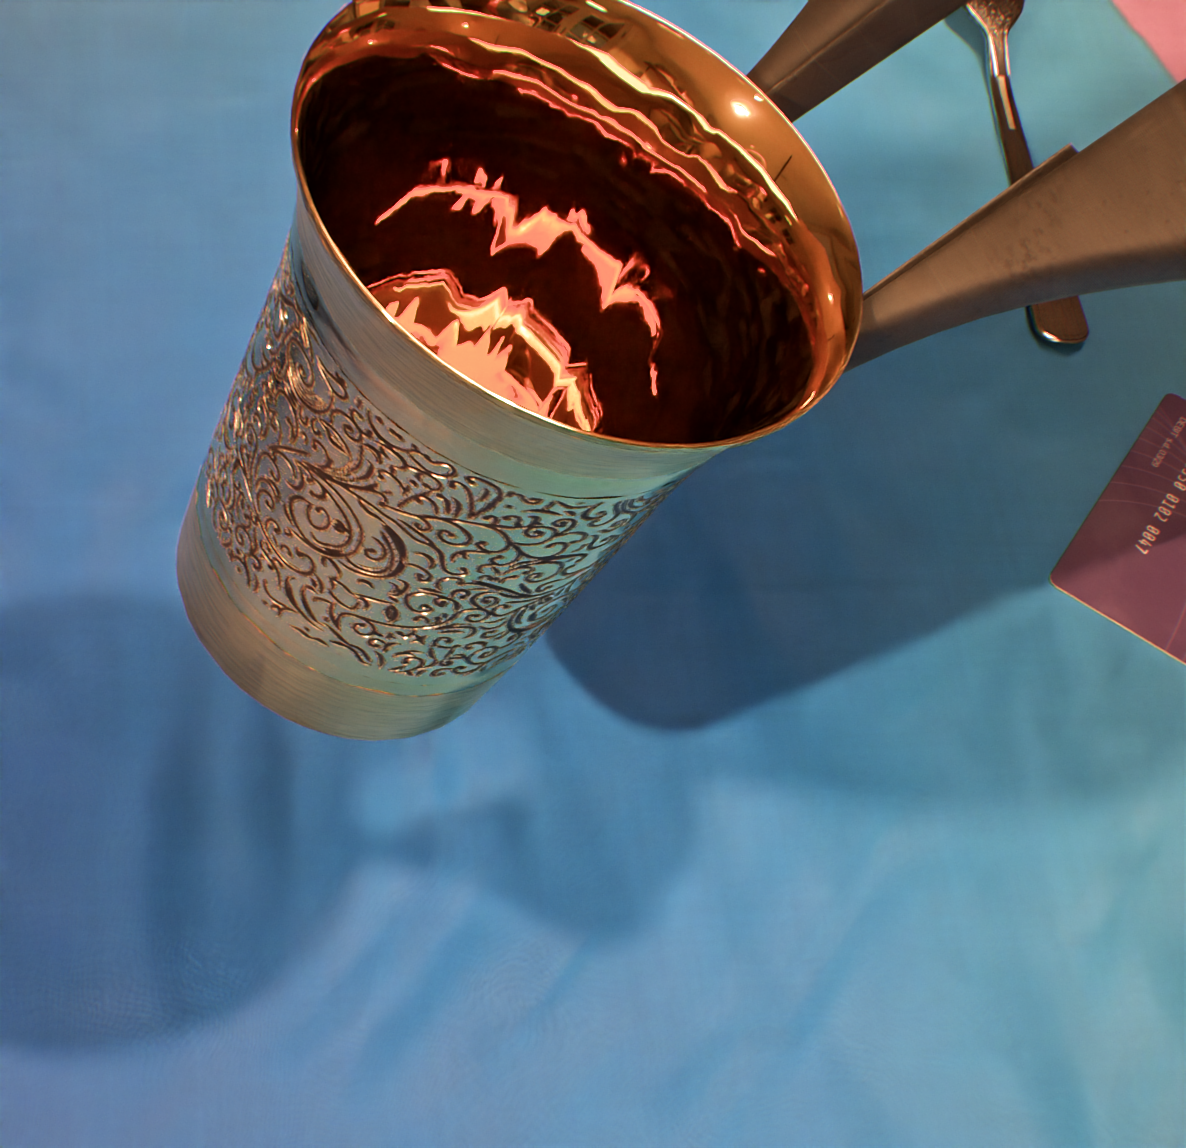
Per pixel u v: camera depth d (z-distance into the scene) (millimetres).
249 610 508
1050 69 823
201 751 635
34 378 689
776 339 481
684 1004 620
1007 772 672
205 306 712
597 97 498
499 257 527
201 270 719
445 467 448
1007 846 660
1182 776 681
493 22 484
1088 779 676
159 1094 585
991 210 466
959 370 746
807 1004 625
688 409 503
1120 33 838
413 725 531
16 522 663
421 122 493
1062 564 712
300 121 439
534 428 423
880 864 651
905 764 668
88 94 748
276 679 518
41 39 756
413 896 623
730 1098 608
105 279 711
